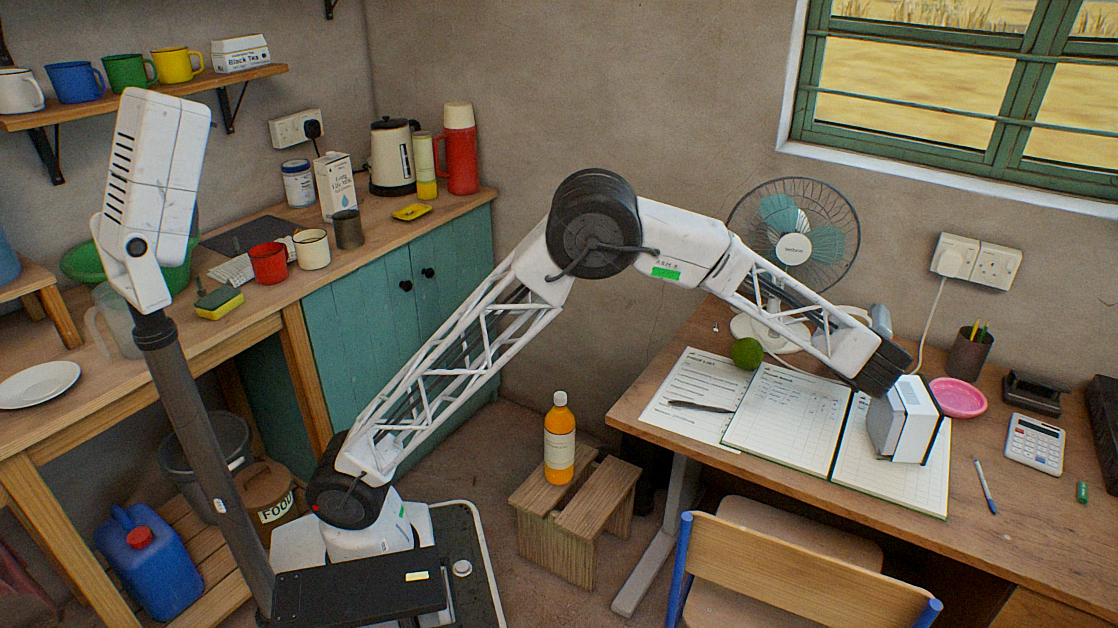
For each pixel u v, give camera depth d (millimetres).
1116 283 1179
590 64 1624
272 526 1625
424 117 2030
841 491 1058
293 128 1833
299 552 1278
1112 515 991
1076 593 866
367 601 960
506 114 1846
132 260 687
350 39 1954
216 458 911
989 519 990
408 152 1908
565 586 1734
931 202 1316
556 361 2207
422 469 2131
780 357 1413
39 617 1580
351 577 998
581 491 1684
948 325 1412
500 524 1929
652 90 1565
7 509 1443
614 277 1905
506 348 2324
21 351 1194
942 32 1266
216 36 1572
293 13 1746
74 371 1107
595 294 1976
